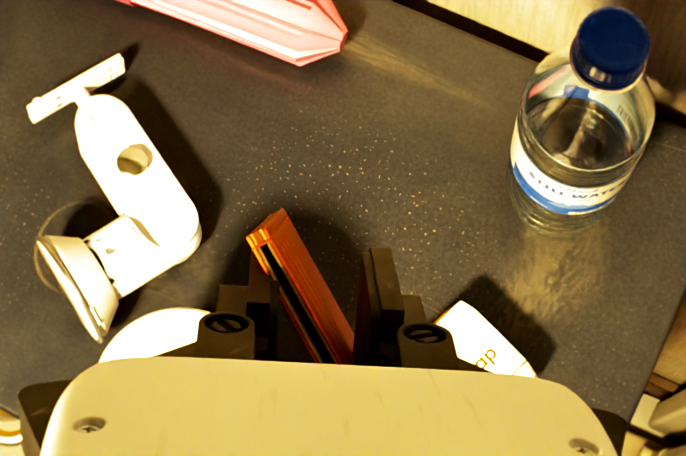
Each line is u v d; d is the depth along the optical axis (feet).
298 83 2.274
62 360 2.164
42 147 2.276
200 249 2.202
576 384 2.094
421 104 2.247
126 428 0.604
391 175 2.215
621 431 0.749
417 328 0.828
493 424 0.637
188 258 2.199
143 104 2.284
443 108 2.243
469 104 2.241
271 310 0.830
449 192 2.200
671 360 4.360
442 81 2.257
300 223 2.203
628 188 2.180
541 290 2.142
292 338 2.148
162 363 0.690
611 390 2.086
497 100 2.240
